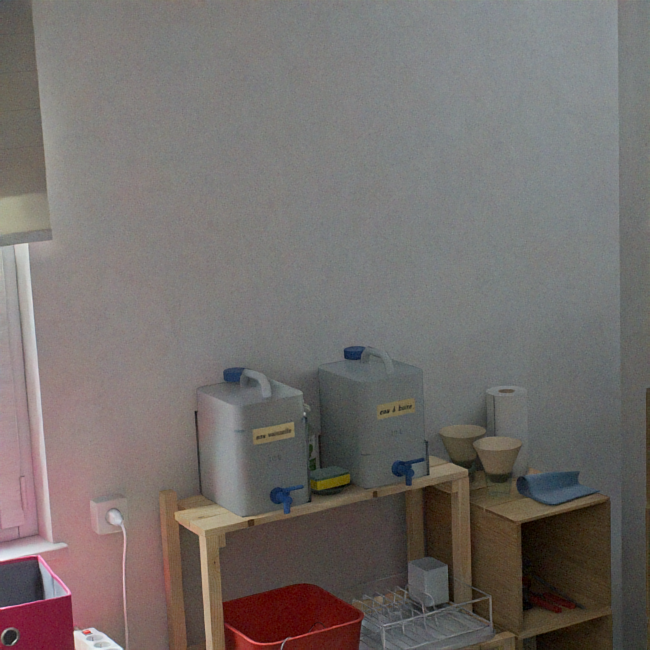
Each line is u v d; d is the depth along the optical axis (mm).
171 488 4069
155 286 3960
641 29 4463
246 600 4063
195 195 3975
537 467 4649
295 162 4100
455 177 4350
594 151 4572
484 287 4456
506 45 4365
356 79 4150
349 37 4121
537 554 4527
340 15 4098
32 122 3689
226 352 4087
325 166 4145
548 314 4582
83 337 3887
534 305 4552
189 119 3935
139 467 4016
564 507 4179
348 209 4199
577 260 4603
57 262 3824
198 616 4167
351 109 4157
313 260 4171
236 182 4025
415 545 4410
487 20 4322
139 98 3862
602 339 4695
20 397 3922
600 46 4524
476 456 4534
